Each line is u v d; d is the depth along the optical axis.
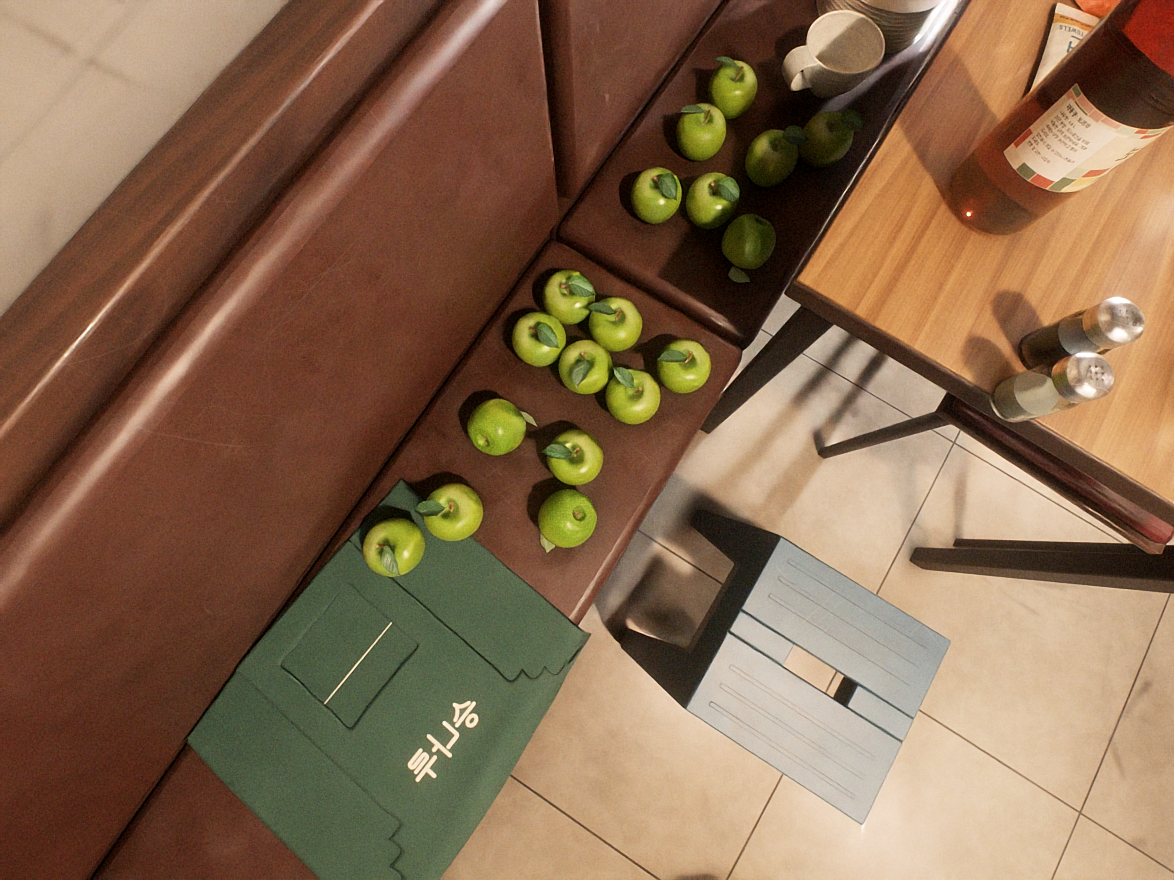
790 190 0.817
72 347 0.291
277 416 0.425
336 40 0.330
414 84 0.363
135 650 0.427
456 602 0.696
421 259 0.481
